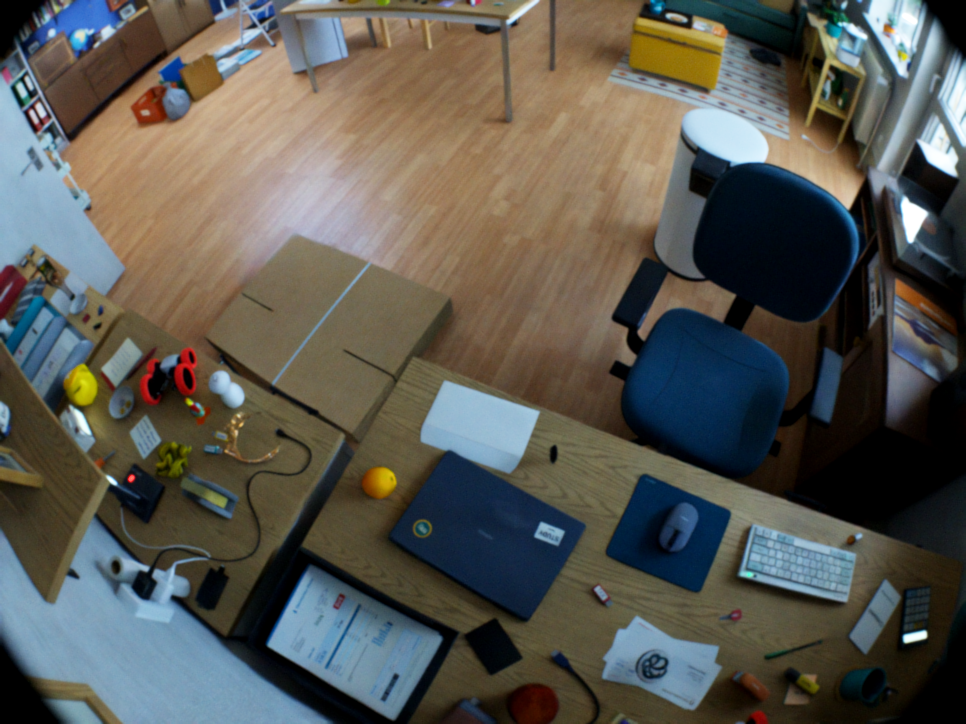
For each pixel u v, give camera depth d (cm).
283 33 309.9
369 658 84.1
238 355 197.9
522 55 326.5
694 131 162.7
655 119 277.7
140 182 294.8
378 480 98.1
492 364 199.7
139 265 248.4
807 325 198.2
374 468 100.4
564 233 231.7
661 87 297.5
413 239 236.0
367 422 184.2
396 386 115.9
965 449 87.1
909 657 67.3
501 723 77.3
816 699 69.2
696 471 100.5
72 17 301.5
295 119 304.7
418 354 199.7
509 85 258.0
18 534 47.4
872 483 123.0
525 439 107.1
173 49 440.3
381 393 185.4
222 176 280.7
